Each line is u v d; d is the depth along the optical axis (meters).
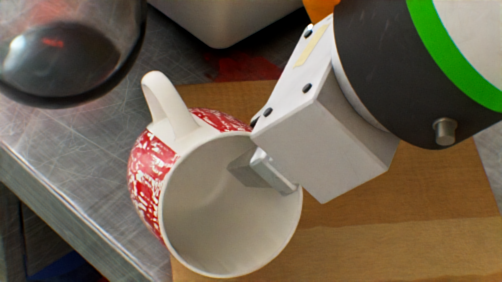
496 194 0.865
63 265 1.691
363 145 0.648
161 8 0.964
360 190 0.855
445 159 0.881
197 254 0.755
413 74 0.601
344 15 0.628
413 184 0.862
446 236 0.829
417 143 0.636
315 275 0.800
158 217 0.704
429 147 0.641
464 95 0.598
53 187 0.849
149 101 0.749
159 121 0.757
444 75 0.593
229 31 0.931
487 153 0.894
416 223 0.836
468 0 0.567
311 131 0.652
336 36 0.629
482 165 0.878
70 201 0.841
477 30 0.570
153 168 0.720
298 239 0.821
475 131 0.633
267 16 0.954
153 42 0.962
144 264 0.805
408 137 0.631
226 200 0.805
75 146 0.878
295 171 0.676
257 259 0.739
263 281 0.794
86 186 0.851
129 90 0.922
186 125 0.715
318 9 0.644
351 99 0.650
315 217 0.835
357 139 0.646
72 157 0.870
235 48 0.962
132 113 0.905
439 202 0.851
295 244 0.818
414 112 0.615
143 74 0.935
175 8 0.950
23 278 1.028
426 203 0.850
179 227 0.792
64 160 0.867
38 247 1.025
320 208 0.841
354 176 0.663
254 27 0.950
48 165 0.863
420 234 0.829
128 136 0.888
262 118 0.677
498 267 0.812
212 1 0.912
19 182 0.886
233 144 0.800
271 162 0.680
